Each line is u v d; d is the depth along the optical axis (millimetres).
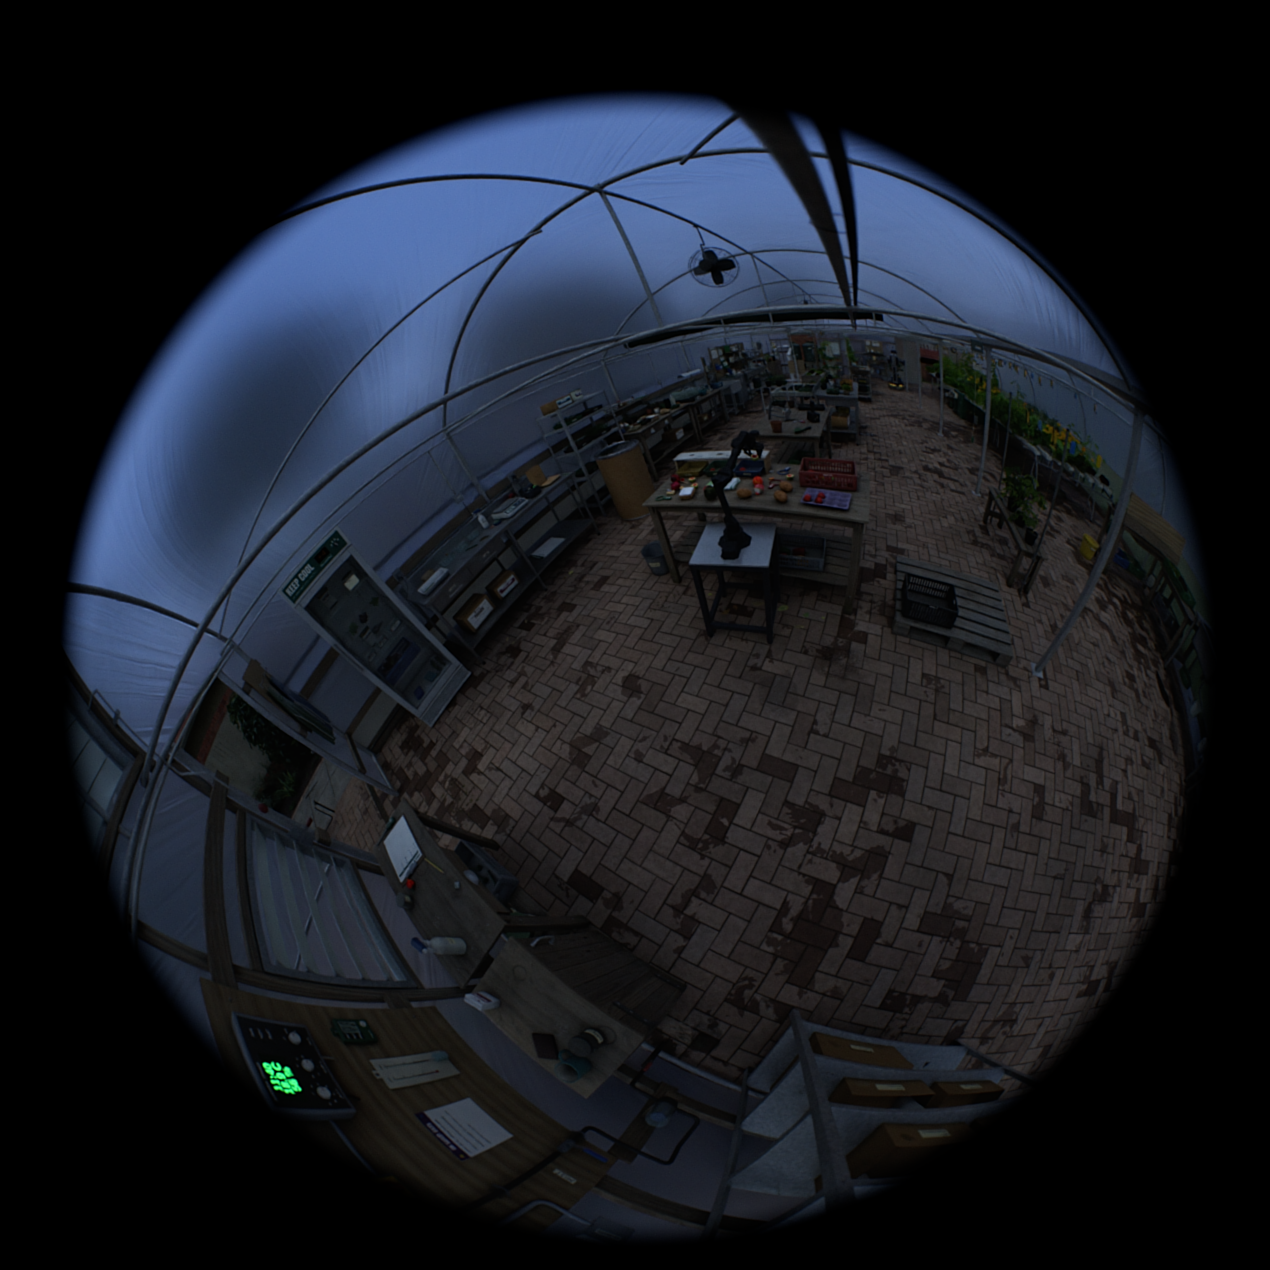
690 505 2157
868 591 2231
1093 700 853
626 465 3436
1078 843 542
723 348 6207
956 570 2021
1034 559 1316
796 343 10907
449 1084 280
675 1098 431
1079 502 1608
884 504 2813
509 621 3484
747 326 2502
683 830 1704
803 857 1402
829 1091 340
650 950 1333
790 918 1235
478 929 907
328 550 1689
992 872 864
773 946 1172
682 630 2592
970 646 1621
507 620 3511
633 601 2992
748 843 1546
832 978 955
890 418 4515
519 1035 616
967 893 885
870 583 2268
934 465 3068
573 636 2963
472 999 652
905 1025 592
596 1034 576
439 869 1094
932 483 2825
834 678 1932
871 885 1174
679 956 1278
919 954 829
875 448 3705
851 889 1206
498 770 2330
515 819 2040
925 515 2527
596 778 2064
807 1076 371
